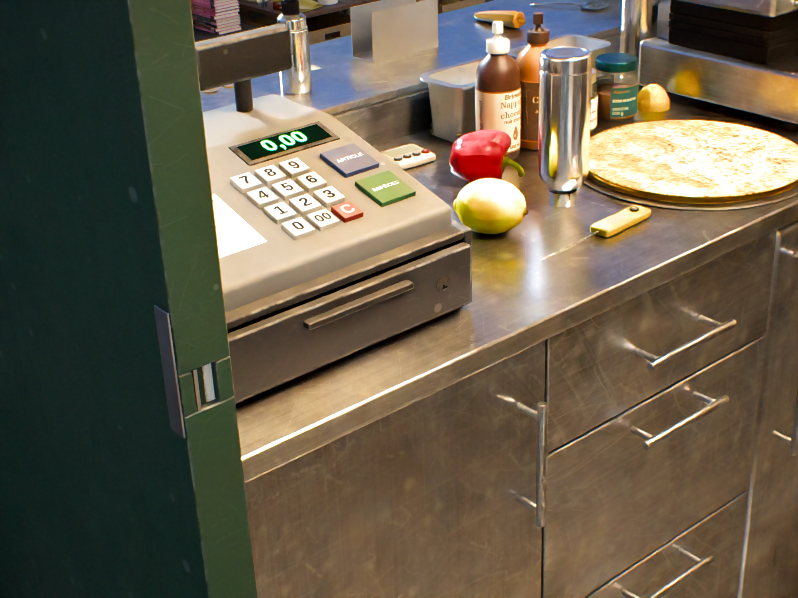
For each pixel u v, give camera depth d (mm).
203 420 1047
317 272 1270
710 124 1922
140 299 1045
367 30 2136
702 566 1759
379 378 1279
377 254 1318
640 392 1586
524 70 1840
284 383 1277
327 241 1284
